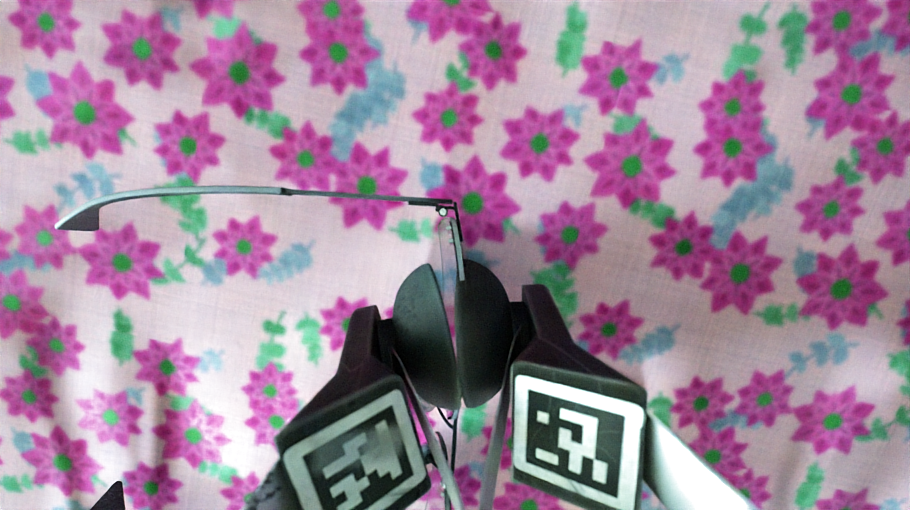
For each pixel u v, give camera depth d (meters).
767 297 0.106
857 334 0.107
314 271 0.106
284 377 0.112
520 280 0.106
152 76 0.098
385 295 0.107
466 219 0.103
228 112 0.099
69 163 0.102
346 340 0.061
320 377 0.111
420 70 0.097
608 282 0.106
